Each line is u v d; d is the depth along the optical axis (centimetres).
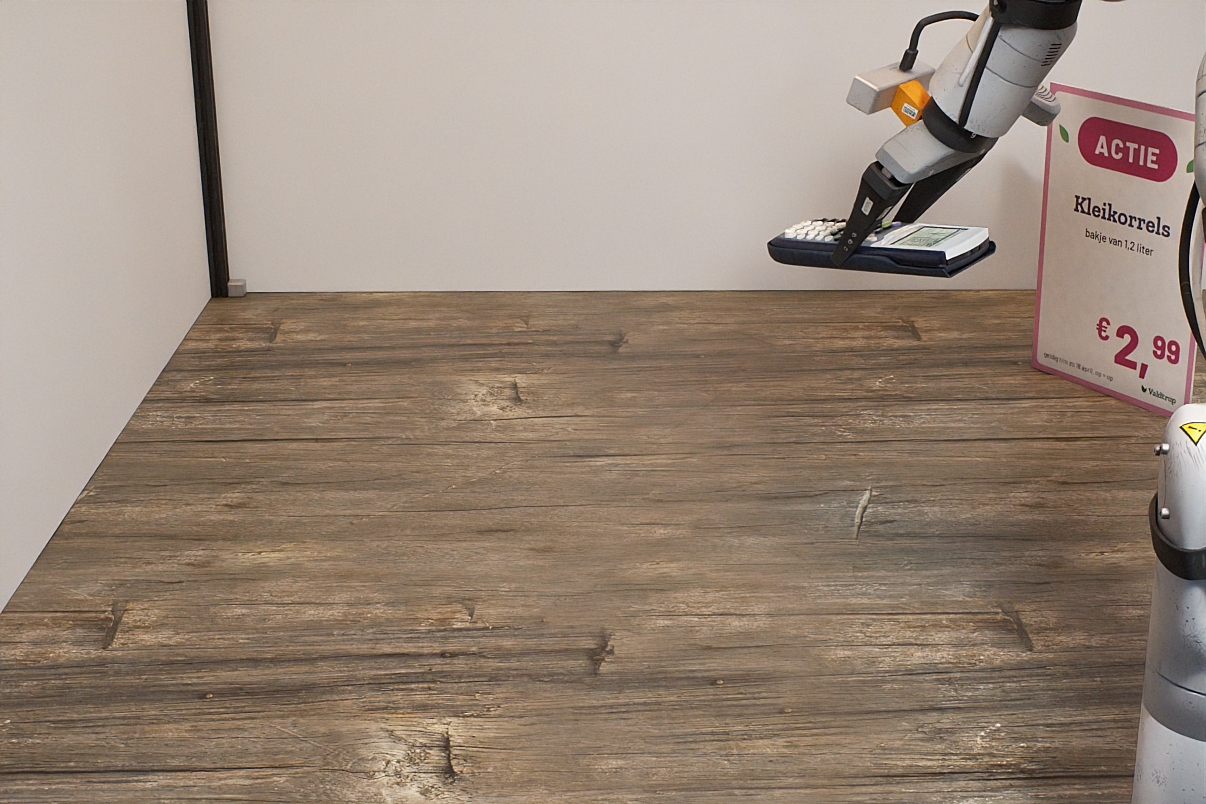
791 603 164.1
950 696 149.5
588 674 153.4
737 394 208.7
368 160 236.7
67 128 182.8
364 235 240.0
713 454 193.7
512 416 203.7
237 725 146.9
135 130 206.5
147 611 164.2
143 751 143.6
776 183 236.3
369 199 238.4
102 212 194.3
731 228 238.4
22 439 169.8
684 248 239.5
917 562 170.9
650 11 229.5
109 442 196.7
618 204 237.8
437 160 236.5
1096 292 205.3
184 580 169.5
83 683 153.0
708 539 175.8
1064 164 205.1
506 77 232.7
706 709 148.2
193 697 150.8
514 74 232.5
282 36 231.7
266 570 171.1
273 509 182.9
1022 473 188.4
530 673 153.7
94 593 167.4
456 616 162.7
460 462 192.7
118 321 200.0
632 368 216.4
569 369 216.4
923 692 150.1
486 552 173.9
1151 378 201.8
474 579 169.0
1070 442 195.4
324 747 143.8
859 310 233.7
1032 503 182.0
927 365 216.1
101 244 193.9
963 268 164.4
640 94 233.0
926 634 158.7
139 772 140.9
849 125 233.6
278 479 189.4
